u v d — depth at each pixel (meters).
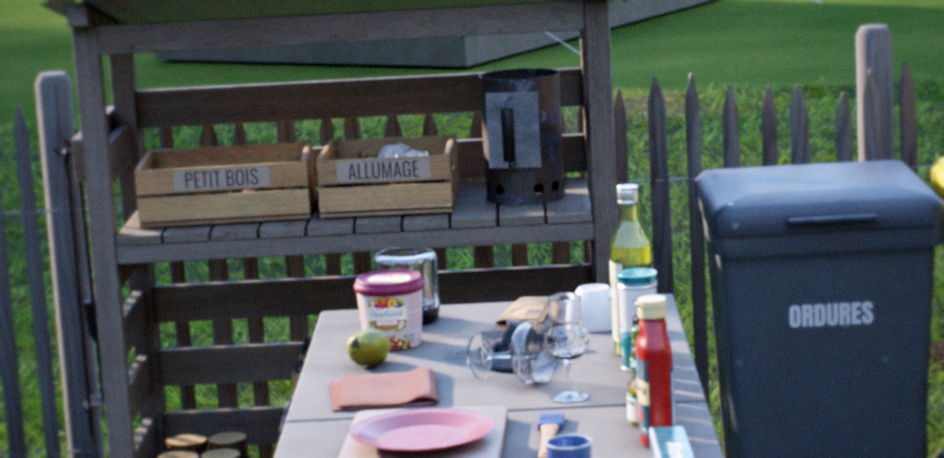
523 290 5.380
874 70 5.423
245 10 5.090
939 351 6.856
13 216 9.952
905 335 4.888
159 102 5.295
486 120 5.039
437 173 4.951
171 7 4.919
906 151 5.431
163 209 4.968
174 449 5.240
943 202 4.826
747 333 4.884
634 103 12.172
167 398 6.813
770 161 5.437
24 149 5.434
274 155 5.217
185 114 5.300
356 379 3.633
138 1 4.849
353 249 4.927
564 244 5.477
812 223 4.776
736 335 4.890
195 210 4.970
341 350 3.870
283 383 7.039
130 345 5.150
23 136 5.428
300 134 11.739
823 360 4.901
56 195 5.456
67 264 5.488
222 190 5.028
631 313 3.621
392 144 5.209
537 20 4.830
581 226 4.916
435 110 5.297
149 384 5.377
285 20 4.831
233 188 4.964
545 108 5.006
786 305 4.868
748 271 4.847
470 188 5.252
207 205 4.969
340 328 4.021
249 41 4.840
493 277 5.374
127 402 4.990
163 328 7.727
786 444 4.951
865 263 4.845
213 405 6.835
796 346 4.892
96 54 4.841
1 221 5.468
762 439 4.947
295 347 5.408
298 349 5.409
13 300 8.351
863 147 5.477
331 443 3.348
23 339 7.632
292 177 4.963
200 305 5.388
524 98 4.957
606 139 4.874
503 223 4.912
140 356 5.367
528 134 4.971
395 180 4.958
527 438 3.321
